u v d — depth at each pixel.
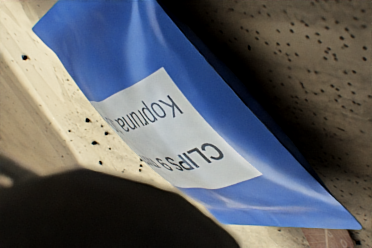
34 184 0.054
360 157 0.200
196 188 0.232
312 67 0.181
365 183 0.210
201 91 0.187
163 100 0.195
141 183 0.056
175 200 0.056
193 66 0.184
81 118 0.339
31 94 0.362
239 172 0.202
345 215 0.201
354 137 0.194
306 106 0.198
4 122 0.448
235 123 0.190
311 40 0.173
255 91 0.210
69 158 0.412
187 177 0.223
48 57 0.303
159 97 0.195
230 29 0.192
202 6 0.193
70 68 0.236
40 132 0.409
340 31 0.163
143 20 0.181
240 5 0.181
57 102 0.344
